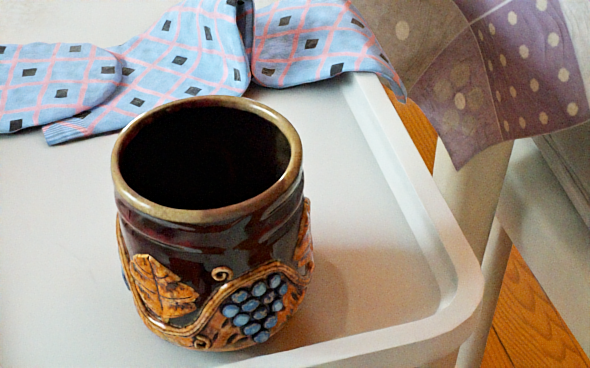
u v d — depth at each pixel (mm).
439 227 639
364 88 730
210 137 606
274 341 606
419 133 1934
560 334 1615
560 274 1053
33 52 778
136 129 580
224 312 565
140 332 614
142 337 611
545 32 910
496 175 1075
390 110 713
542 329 1623
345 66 740
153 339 610
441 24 987
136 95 748
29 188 698
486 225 1103
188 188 622
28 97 744
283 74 756
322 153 711
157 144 596
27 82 755
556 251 1060
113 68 760
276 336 608
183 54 775
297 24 781
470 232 1103
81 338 612
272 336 608
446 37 996
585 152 1096
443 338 589
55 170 709
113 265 649
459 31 989
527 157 1139
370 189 686
